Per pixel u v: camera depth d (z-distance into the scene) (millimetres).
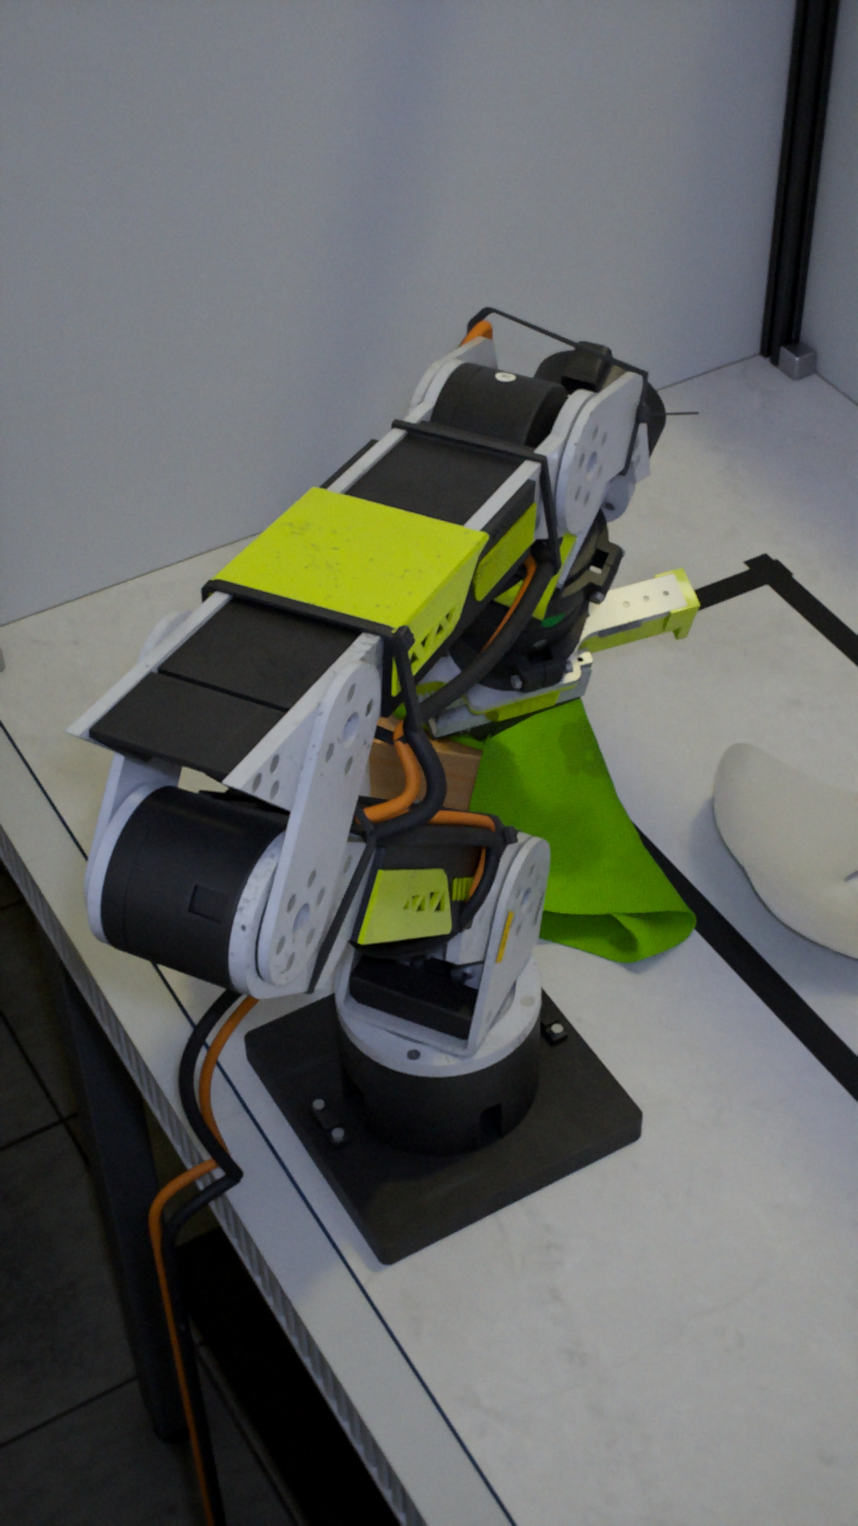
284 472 1314
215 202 1168
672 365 1432
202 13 1093
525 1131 978
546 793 1082
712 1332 918
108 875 666
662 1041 1034
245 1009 907
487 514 747
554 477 800
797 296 1425
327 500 747
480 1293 934
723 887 1107
